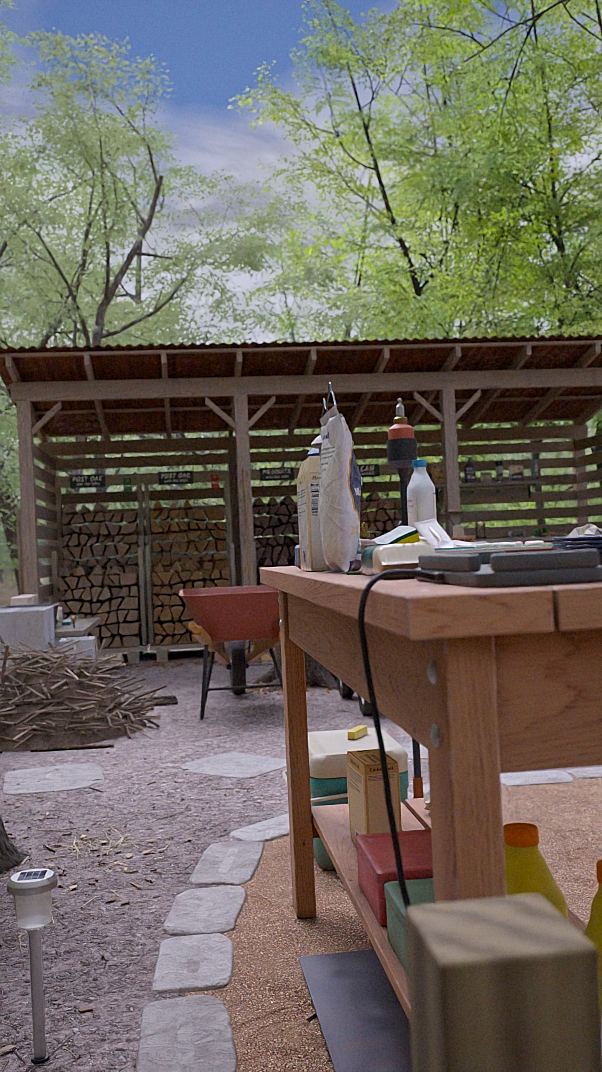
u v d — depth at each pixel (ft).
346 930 7.226
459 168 43.947
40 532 24.875
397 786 6.365
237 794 11.420
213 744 14.448
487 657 2.853
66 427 28.549
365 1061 5.248
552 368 26.755
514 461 30.089
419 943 1.863
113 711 15.733
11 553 43.437
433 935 1.829
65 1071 5.431
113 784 12.210
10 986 6.549
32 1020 5.566
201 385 24.625
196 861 9.014
